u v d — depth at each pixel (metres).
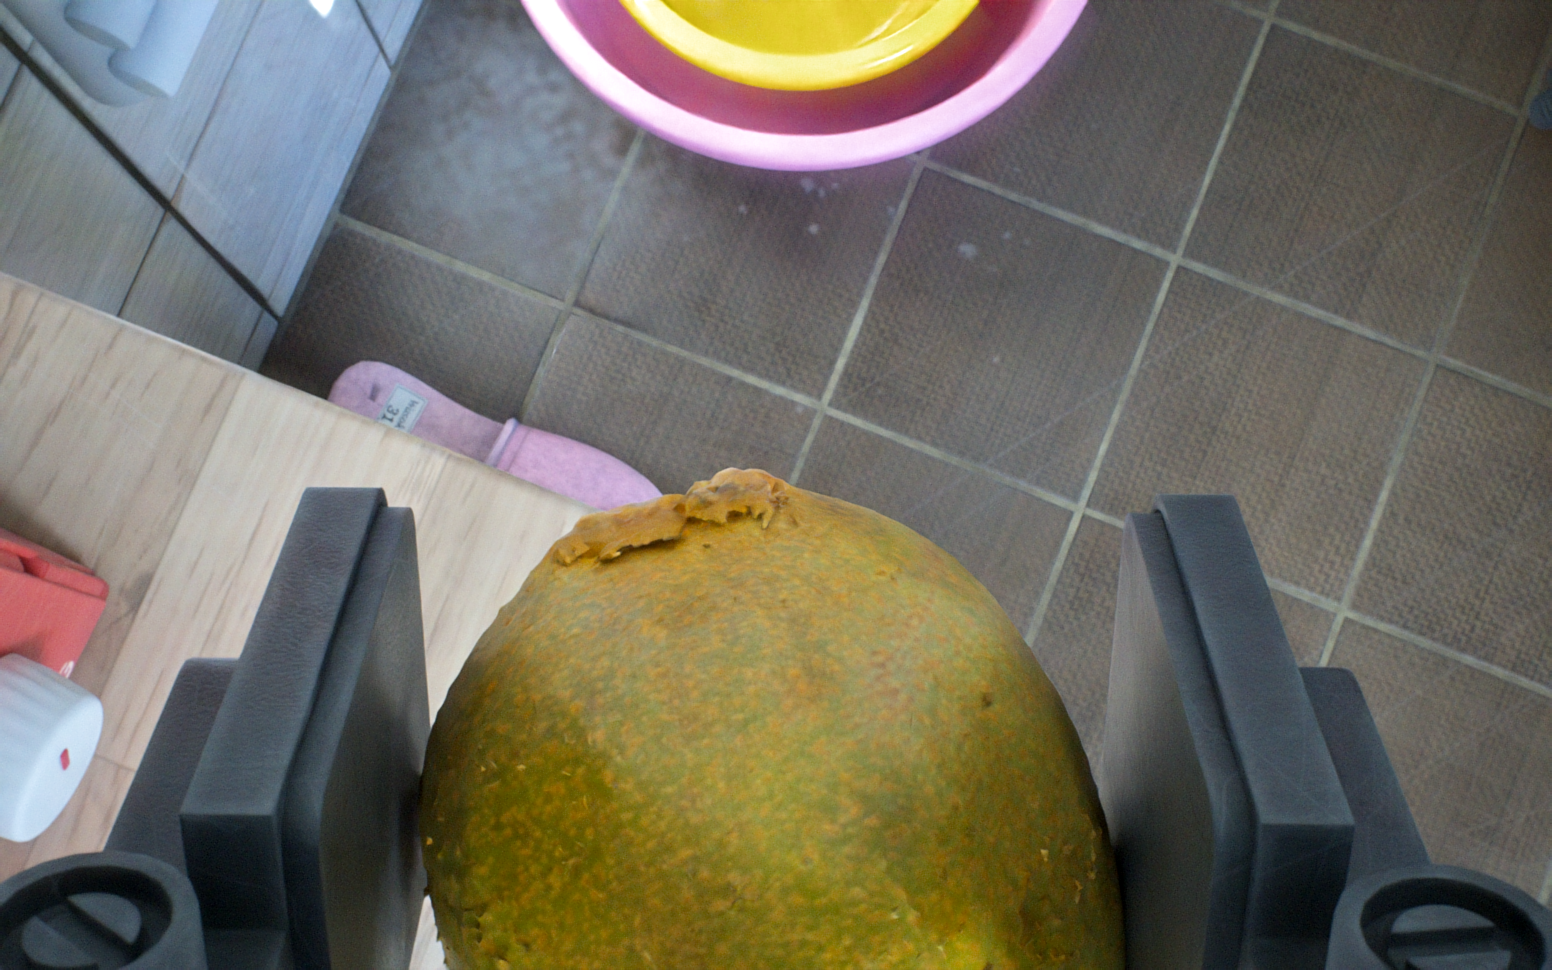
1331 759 0.128
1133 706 0.153
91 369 0.430
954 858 0.143
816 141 1.160
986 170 1.285
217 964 0.124
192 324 1.120
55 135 0.871
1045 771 0.150
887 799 0.142
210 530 0.425
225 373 0.430
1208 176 1.286
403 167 1.282
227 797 0.124
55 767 0.367
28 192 0.867
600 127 1.287
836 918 0.140
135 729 0.420
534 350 1.267
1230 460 1.260
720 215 1.279
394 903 0.151
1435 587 1.250
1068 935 0.149
